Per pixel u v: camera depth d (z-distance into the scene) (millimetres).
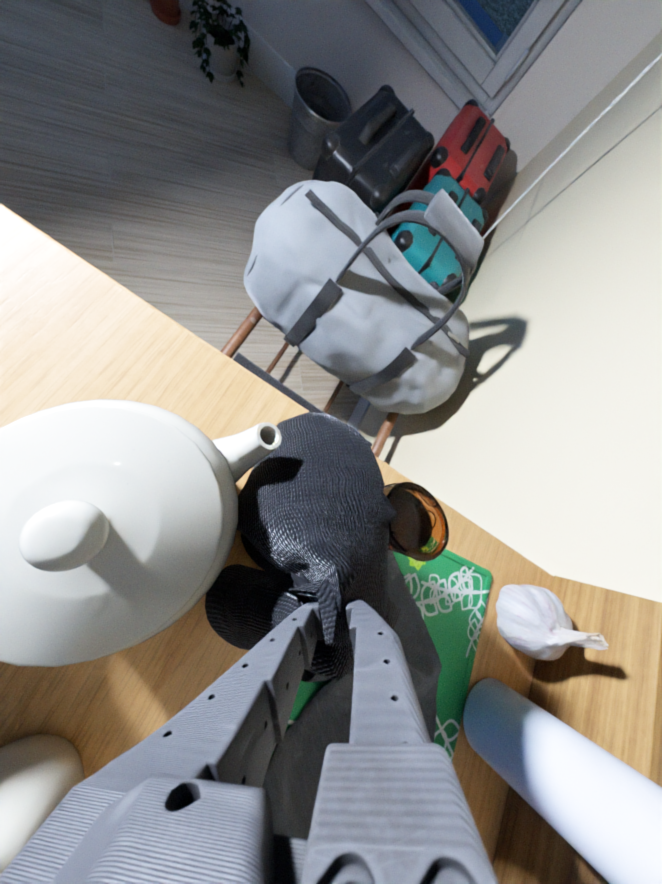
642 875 139
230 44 1199
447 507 264
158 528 100
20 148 961
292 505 125
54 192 978
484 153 1013
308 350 596
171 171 1136
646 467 304
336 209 485
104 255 1005
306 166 1360
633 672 222
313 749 190
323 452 143
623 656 231
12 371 165
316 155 1312
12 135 958
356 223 500
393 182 831
